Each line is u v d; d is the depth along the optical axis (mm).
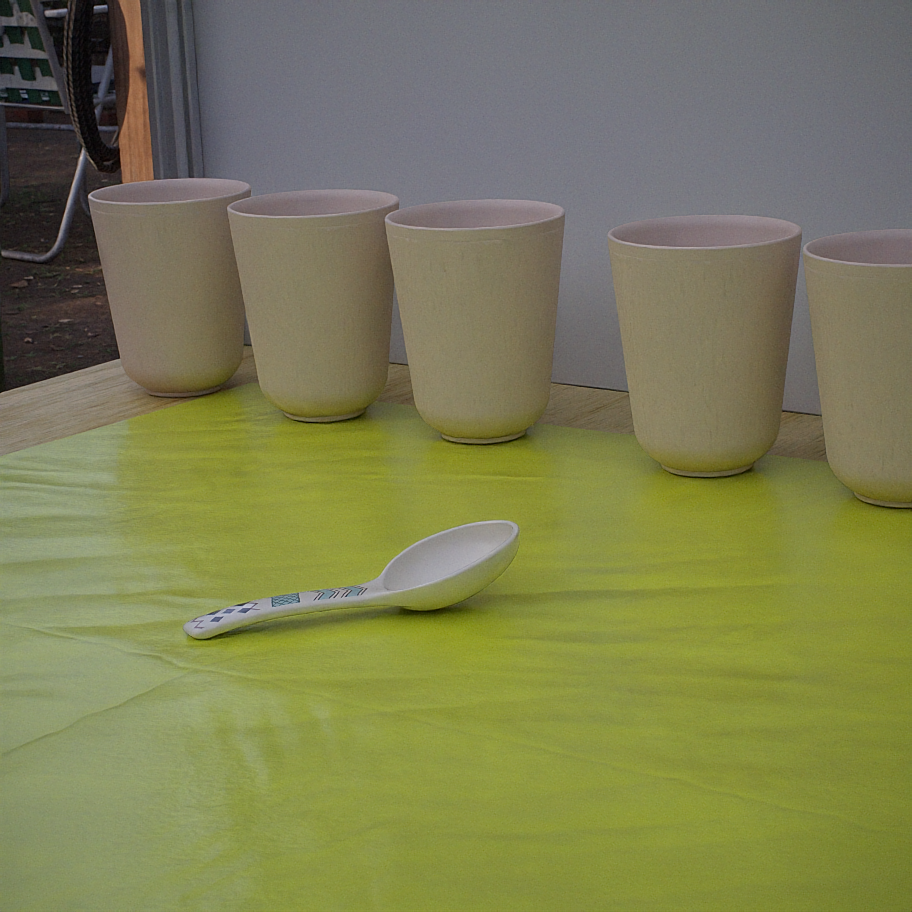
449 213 1034
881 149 987
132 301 1099
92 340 4772
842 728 675
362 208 1079
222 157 1212
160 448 1025
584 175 1080
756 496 913
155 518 917
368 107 1147
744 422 924
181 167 1207
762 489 922
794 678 716
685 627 766
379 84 1139
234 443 1028
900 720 679
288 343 1036
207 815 633
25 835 625
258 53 1181
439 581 773
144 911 577
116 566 858
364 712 699
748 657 736
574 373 1111
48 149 7915
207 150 1217
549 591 808
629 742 671
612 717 691
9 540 896
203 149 1219
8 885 595
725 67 1022
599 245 1084
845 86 990
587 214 1084
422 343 991
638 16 1042
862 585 801
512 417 996
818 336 880
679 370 916
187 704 714
